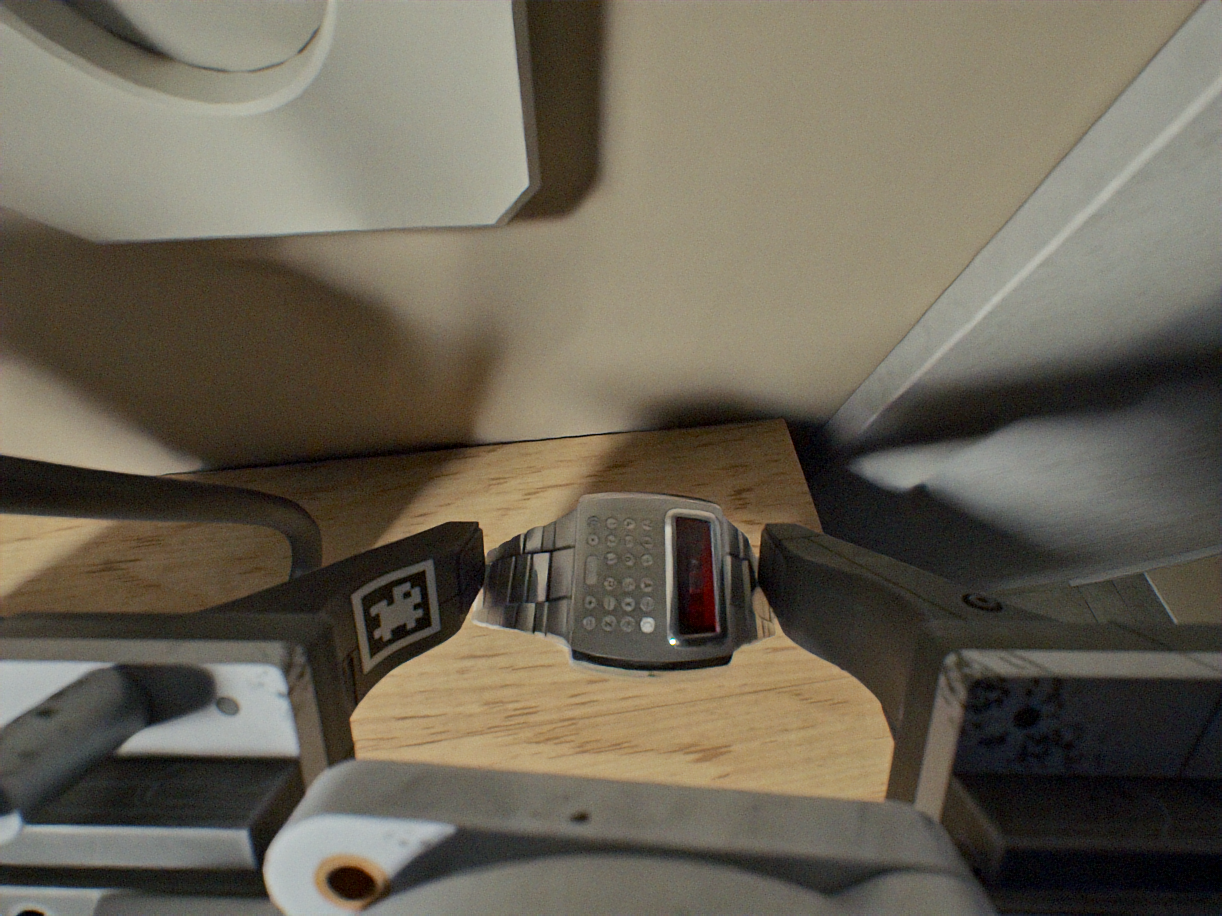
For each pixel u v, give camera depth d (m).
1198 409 0.242
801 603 0.106
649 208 0.101
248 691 0.054
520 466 0.174
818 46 0.078
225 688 0.053
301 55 0.066
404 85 0.065
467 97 0.067
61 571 0.150
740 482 0.176
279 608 0.082
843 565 0.100
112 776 0.054
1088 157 0.097
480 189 0.079
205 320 0.111
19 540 0.154
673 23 0.073
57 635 0.058
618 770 0.134
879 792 0.135
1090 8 0.079
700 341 0.143
